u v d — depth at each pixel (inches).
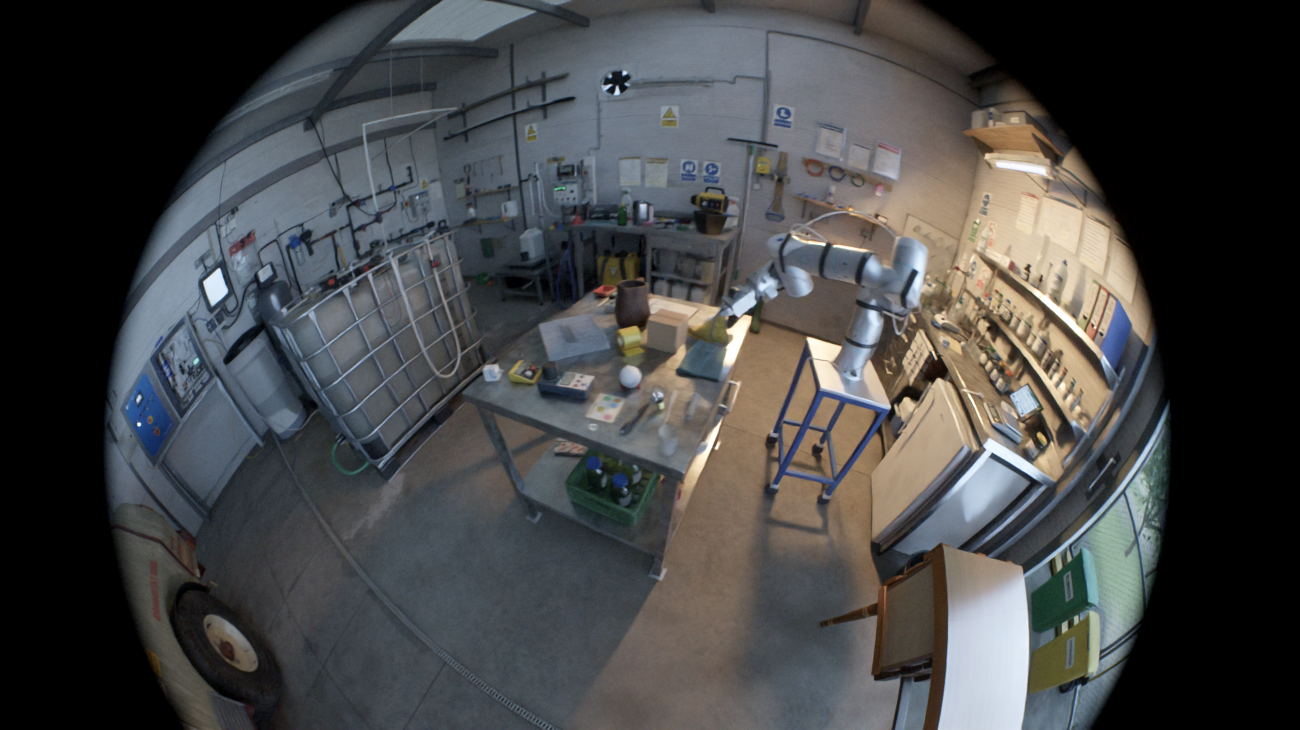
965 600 19.27
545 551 56.19
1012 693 9.99
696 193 88.68
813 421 78.63
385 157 76.64
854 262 25.16
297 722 22.60
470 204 118.03
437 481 65.76
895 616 27.94
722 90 56.01
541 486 53.75
